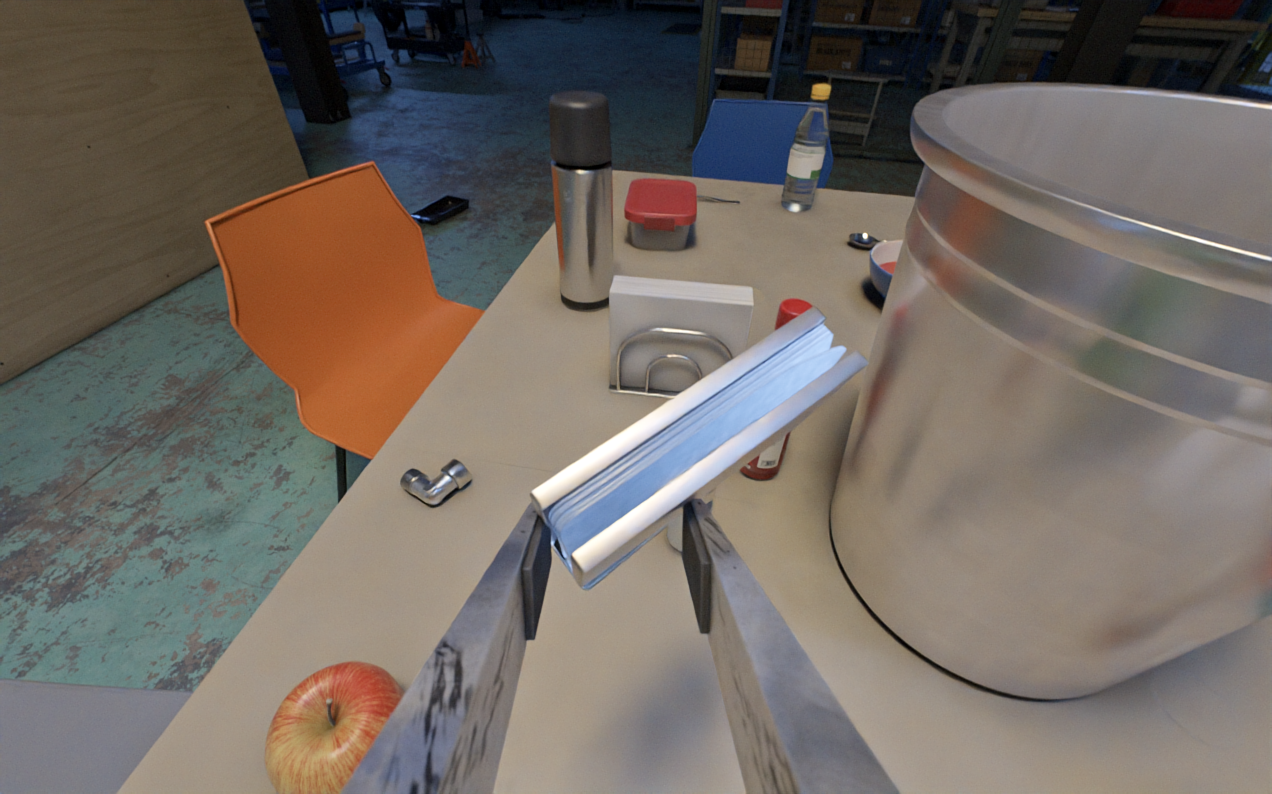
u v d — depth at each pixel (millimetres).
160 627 1126
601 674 379
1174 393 199
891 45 5914
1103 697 378
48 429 1552
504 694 91
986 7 3215
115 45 1840
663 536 469
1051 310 219
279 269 913
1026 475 257
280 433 1568
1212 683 387
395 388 1054
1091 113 361
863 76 3538
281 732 291
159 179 2043
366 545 453
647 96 5137
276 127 2501
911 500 329
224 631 1123
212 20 2142
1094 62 2912
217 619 1142
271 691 365
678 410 127
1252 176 342
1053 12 3074
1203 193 360
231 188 2332
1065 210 190
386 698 311
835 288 822
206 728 347
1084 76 2958
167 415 1611
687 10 11870
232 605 1167
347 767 284
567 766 337
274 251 901
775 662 77
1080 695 362
